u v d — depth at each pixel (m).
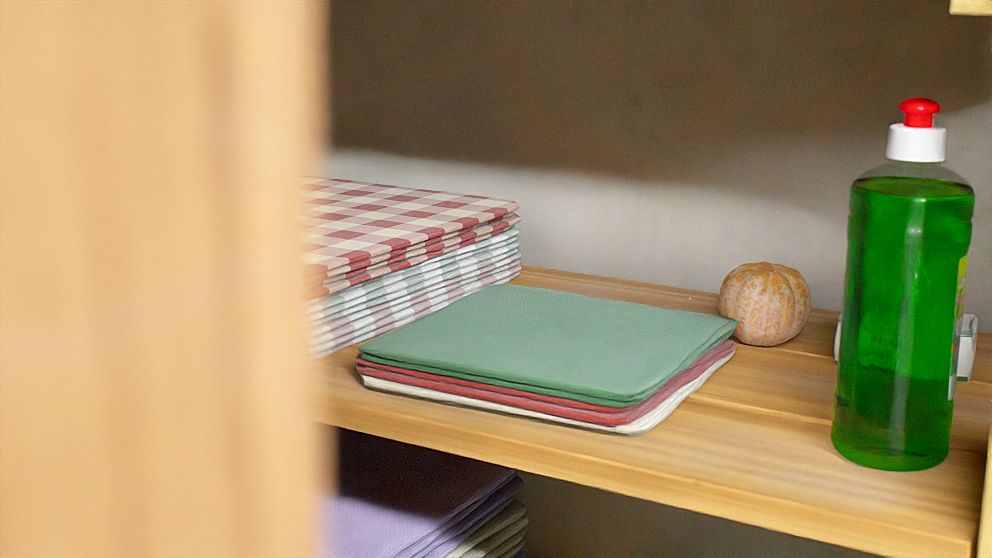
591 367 0.801
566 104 1.149
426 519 1.033
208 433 0.093
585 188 1.156
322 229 1.013
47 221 0.078
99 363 0.083
